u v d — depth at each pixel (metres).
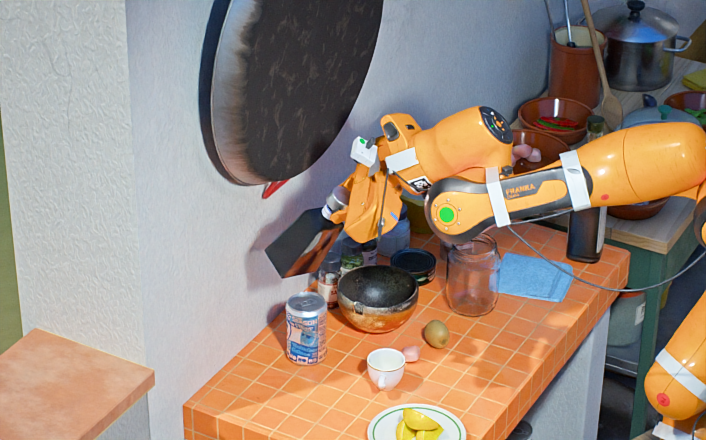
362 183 2.852
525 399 3.112
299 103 2.947
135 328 2.865
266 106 2.845
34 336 2.956
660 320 3.861
